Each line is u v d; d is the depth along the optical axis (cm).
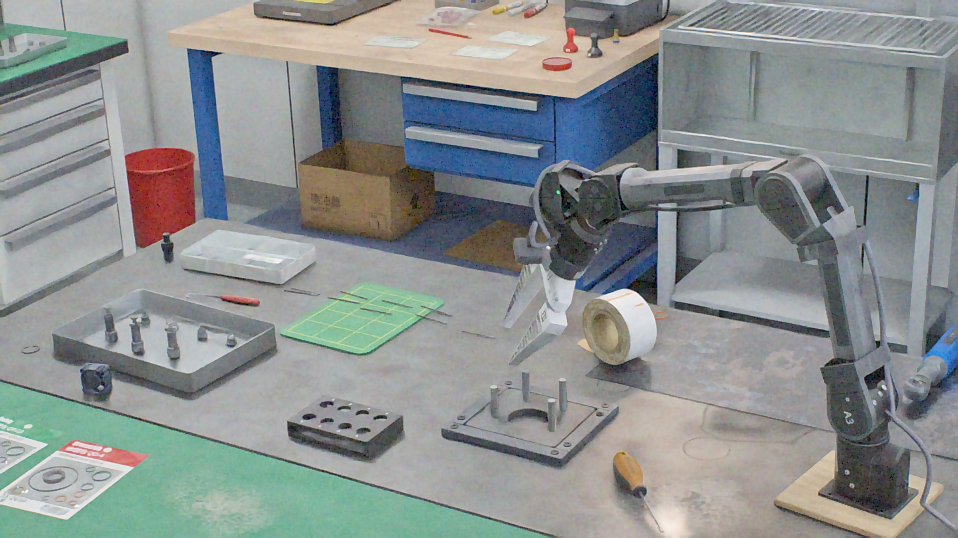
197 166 561.2
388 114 509.3
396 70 411.8
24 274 429.4
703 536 195.7
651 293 471.3
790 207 190.4
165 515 205.0
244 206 554.8
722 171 198.2
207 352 250.2
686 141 396.9
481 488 208.3
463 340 250.9
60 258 440.0
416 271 278.1
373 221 464.8
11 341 257.1
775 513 200.0
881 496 197.7
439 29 440.0
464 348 248.2
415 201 471.8
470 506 204.2
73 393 238.7
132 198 513.0
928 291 379.4
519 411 226.1
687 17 401.2
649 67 440.8
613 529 197.9
